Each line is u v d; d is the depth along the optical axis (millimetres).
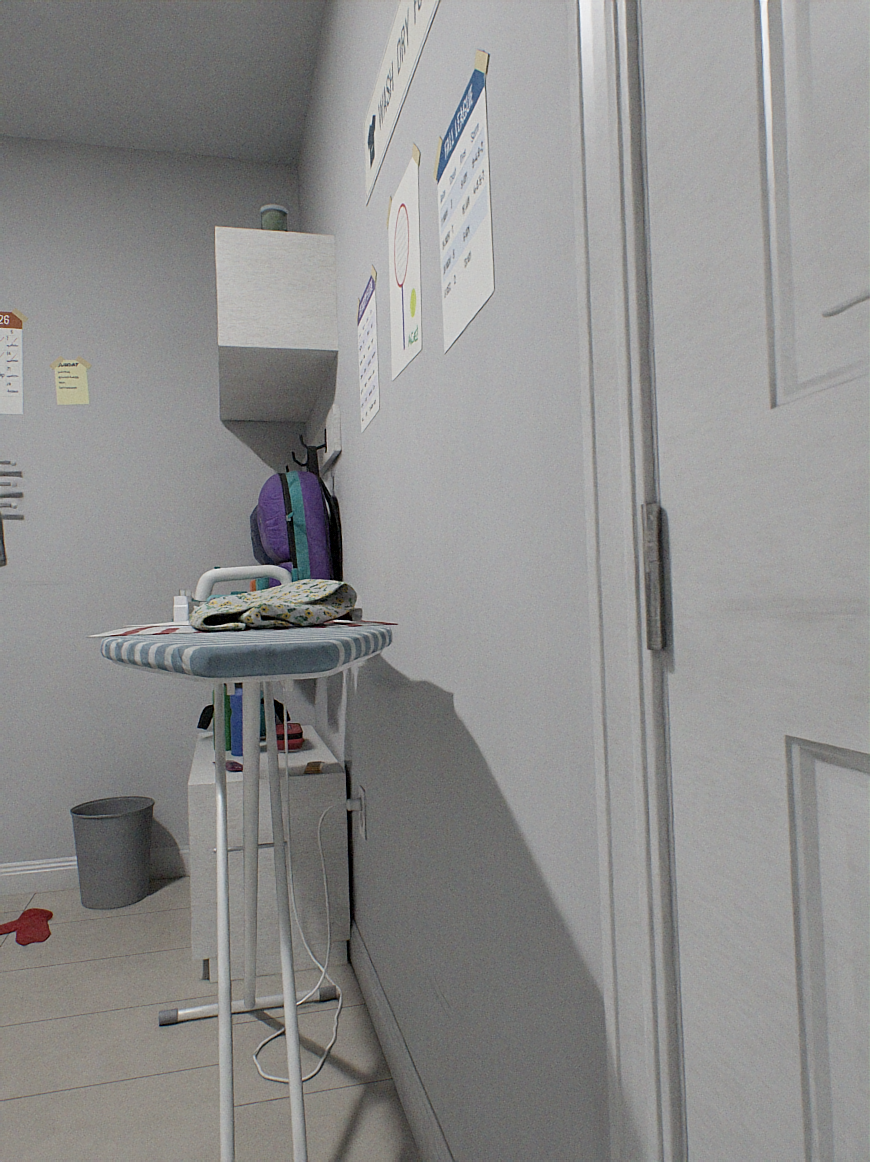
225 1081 1169
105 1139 1442
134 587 2831
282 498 2128
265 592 1296
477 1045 1079
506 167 887
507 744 932
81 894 2575
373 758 1791
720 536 524
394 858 1591
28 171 2795
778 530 469
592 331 657
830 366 440
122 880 2550
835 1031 451
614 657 641
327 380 2374
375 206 1605
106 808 2741
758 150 479
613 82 621
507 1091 965
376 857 1786
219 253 2080
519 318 860
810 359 455
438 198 1151
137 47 2365
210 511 2899
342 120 1976
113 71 2467
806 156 452
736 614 510
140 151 2884
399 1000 1579
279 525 2113
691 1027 573
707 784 546
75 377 2807
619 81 618
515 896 920
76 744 2771
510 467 899
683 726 572
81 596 2790
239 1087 1580
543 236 792
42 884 2719
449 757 1177
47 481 2776
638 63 610
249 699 1155
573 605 746
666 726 594
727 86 506
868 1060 417
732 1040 527
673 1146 589
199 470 2895
